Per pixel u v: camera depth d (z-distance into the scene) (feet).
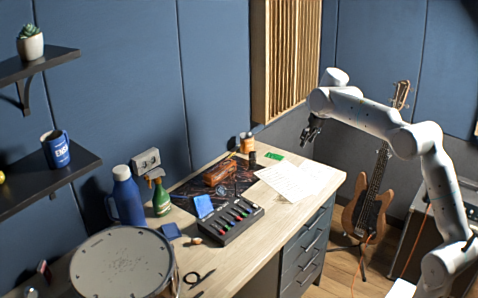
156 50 4.585
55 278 3.951
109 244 3.930
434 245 6.395
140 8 4.141
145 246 3.919
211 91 5.724
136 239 4.014
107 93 4.199
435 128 3.400
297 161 6.225
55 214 4.066
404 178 8.234
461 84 6.414
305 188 5.550
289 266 5.546
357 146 8.736
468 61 6.101
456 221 3.138
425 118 7.284
